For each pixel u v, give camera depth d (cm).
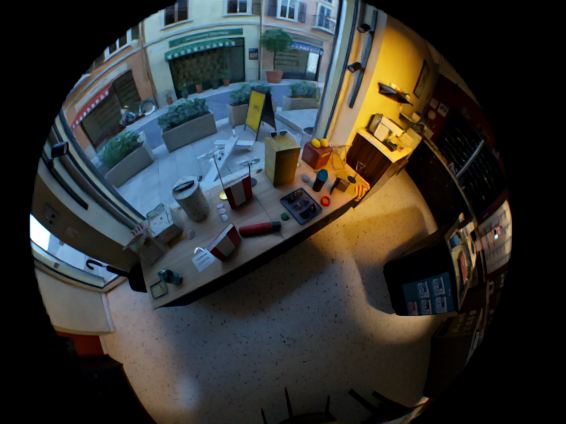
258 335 102.3
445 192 129.7
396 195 182.9
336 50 49.8
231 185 74.7
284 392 73.6
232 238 70.1
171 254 76.2
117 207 58.5
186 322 101.2
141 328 87.7
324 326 106.3
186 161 192.3
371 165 105.0
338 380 76.9
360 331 101.5
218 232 84.3
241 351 94.2
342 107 87.4
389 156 83.7
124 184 174.2
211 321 104.8
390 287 112.5
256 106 176.6
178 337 92.8
